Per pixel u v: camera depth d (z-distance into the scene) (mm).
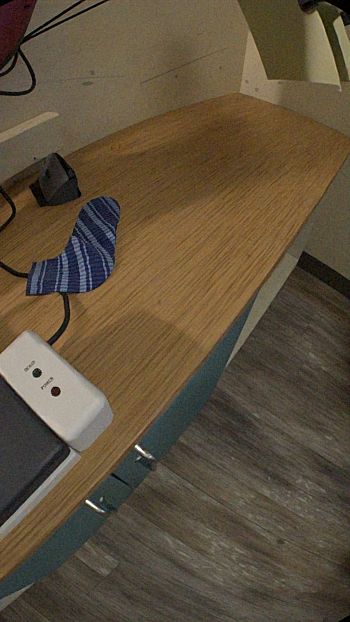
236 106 838
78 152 601
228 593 663
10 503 190
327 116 841
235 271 418
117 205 483
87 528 529
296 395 1068
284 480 892
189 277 408
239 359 1145
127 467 439
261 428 999
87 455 279
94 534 776
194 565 729
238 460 936
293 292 1336
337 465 910
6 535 217
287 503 845
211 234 457
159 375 332
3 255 422
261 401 1055
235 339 635
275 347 1178
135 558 738
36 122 448
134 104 652
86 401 243
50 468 220
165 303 384
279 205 514
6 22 155
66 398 243
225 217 482
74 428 232
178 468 919
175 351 348
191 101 813
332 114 822
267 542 768
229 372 1115
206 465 926
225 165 582
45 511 242
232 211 493
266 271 421
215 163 584
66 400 242
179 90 738
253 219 484
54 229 454
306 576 675
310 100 836
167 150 608
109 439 290
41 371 253
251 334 1207
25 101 426
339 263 1254
